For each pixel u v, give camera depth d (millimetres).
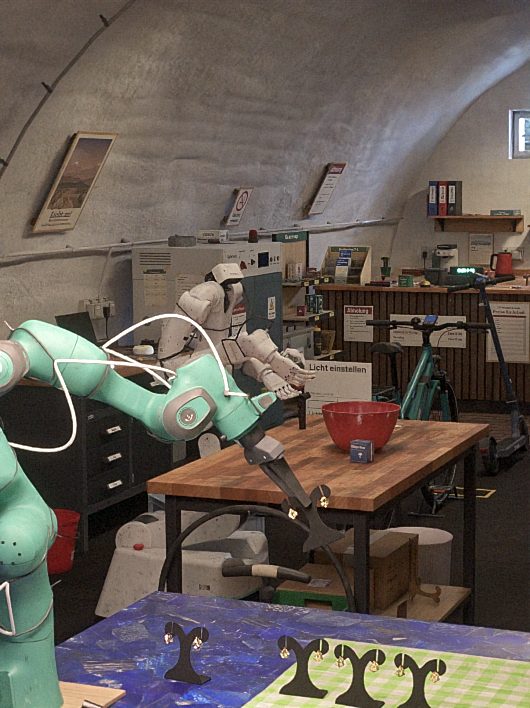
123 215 8670
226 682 3078
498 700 2958
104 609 5808
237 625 3470
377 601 5553
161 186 8912
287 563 7046
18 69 6690
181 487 4744
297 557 7156
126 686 3059
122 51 7331
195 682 3068
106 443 7451
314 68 9558
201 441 5757
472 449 5777
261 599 4333
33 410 7281
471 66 12150
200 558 5644
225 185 9824
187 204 9433
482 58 12065
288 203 11053
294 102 9856
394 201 13469
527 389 11298
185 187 9255
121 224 8703
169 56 7780
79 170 7780
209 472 4919
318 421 5931
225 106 8955
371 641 3343
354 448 5072
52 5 6426
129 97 7794
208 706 2939
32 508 2892
